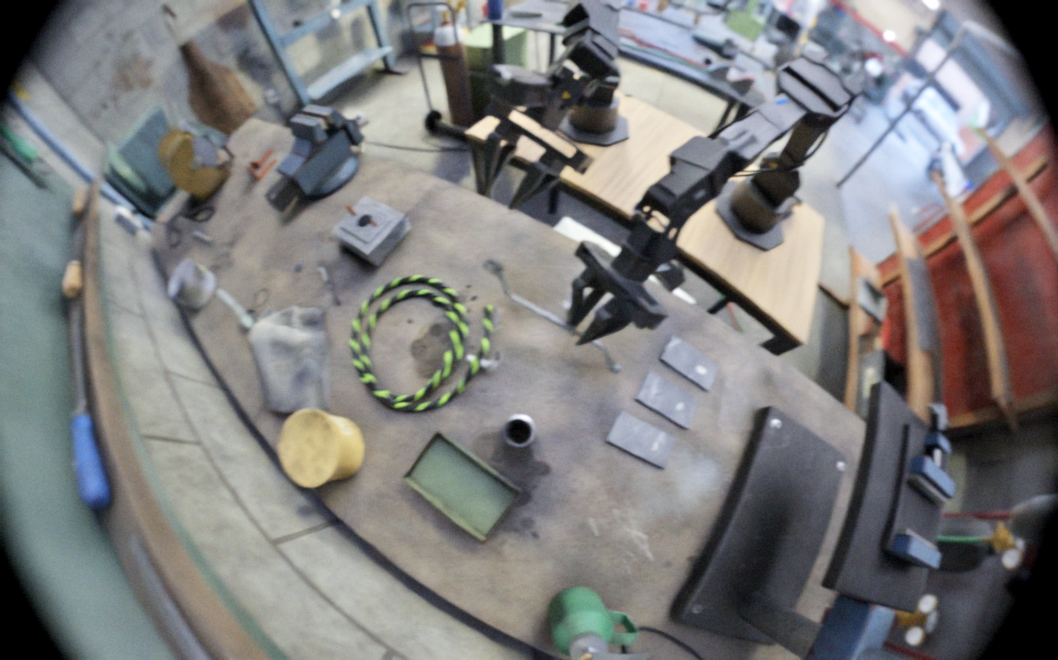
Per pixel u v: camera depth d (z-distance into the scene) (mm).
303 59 1774
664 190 296
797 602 274
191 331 541
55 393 89
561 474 411
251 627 128
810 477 353
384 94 2272
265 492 339
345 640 199
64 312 143
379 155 1914
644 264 347
